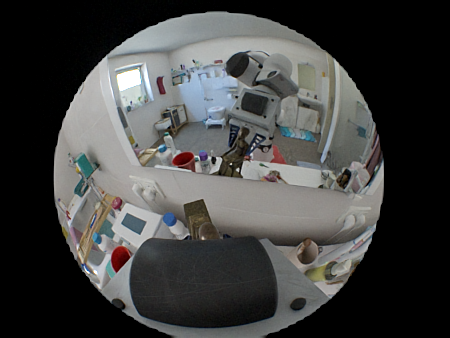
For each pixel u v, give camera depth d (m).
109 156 0.356
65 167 0.739
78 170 0.447
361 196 0.124
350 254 0.160
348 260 0.095
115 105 0.154
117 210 0.595
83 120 0.255
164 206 0.467
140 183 0.377
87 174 0.373
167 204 0.441
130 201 0.644
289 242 0.403
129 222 0.321
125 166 0.356
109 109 0.163
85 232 0.499
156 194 0.385
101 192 0.844
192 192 0.326
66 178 0.773
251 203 0.287
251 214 0.320
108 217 1.139
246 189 0.258
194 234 0.155
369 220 0.177
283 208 0.267
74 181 0.952
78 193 0.773
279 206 0.266
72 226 0.552
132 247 0.359
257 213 0.310
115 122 0.185
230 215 0.354
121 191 0.585
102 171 0.515
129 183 0.445
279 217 0.297
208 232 0.103
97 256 0.568
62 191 0.675
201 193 0.316
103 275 0.329
